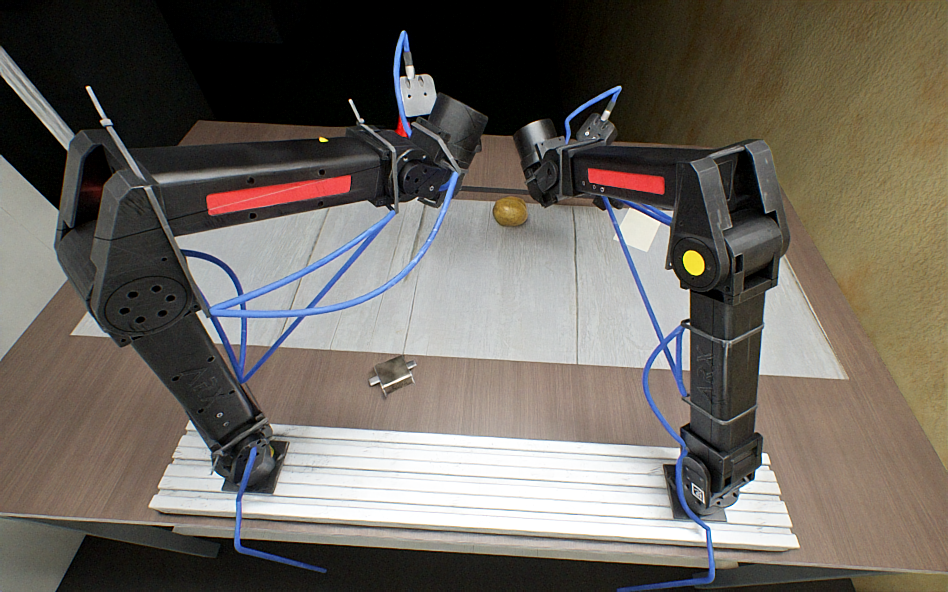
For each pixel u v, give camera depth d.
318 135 1.129
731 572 1.085
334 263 0.858
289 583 1.260
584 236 0.922
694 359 0.446
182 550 1.124
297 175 0.342
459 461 0.595
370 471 0.590
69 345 0.735
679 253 0.393
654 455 0.606
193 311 0.341
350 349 0.741
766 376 0.731
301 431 0.615
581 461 0.599
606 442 0.656
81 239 0.291
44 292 1.158
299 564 0.717
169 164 0.286
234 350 0.737
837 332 0.789
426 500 0.563
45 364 0.712
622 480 0.585
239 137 1.115
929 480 0.633
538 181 0.602
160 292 0.297
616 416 0.681
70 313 0.774
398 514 0.553
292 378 0.708
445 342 0.754
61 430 0.647
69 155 0.281
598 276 0.855
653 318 0.516
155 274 0.287
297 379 0.707
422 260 0.869
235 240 0.890
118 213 0.250
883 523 0.597
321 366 0.722
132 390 0.688
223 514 0.570
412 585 1.264
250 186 0.318
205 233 0.900
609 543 0.574
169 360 0.353
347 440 0.614
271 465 0.563
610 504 0.566
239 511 0.536
